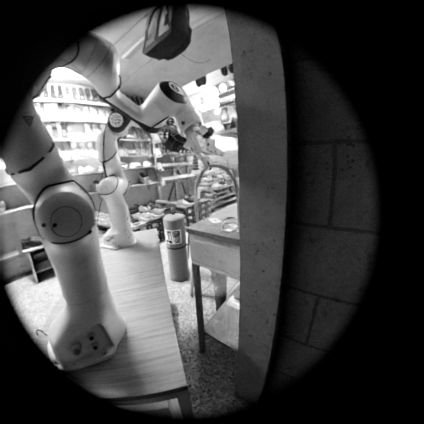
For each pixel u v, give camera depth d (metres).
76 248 0.303
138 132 3.097
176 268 1.633
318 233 0.445
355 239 0.383
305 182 0.442
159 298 0.565
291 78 0.399
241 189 0.484
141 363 0.355
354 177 0.360
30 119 0.264
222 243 0.677
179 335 1.093
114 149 0.905
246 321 0.573
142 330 0.445
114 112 0.813
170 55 1.035
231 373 0.820
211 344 1.007
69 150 2.240
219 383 0.777
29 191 0.321
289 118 0.408
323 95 0.361
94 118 2.403
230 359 0.898
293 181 0.462
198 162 4.529
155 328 0.450
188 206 3.143
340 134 0.360
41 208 0.249
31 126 0.267
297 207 0.469
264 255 0.480
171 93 0.507
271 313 0.501
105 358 0.361
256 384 0.603
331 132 0.373
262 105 0.394
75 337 0.344
